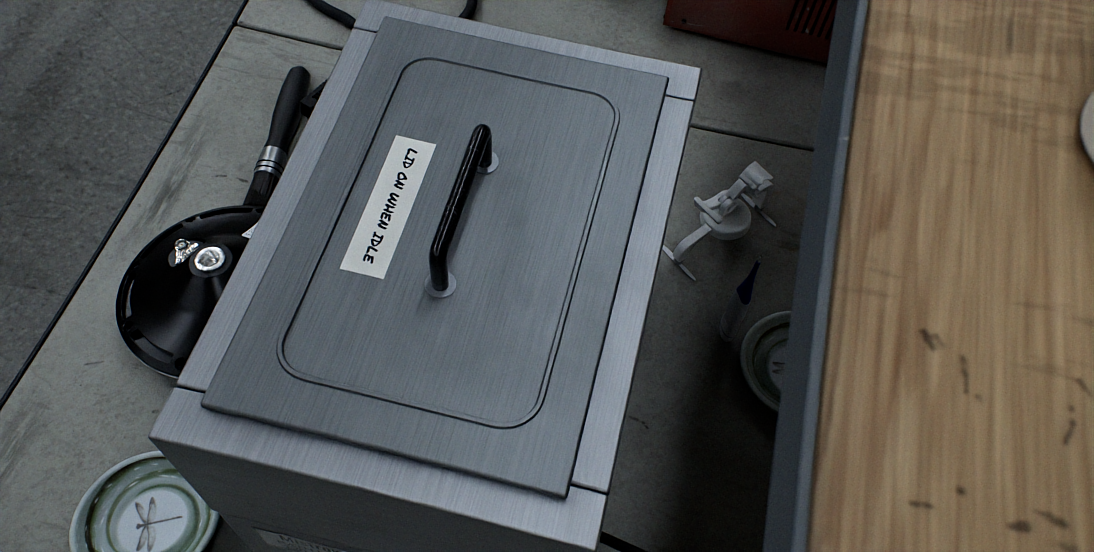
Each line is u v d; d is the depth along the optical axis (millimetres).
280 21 950
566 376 497
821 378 254
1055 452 250
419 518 490
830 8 893
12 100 2036
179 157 861
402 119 584
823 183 301
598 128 585
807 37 912
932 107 308
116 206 1912
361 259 530
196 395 494
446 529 494
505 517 465
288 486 499
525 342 507
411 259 532
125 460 692
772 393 748
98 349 762
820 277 270
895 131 303
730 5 909
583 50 627
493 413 486
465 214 549
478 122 584
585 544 460
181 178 849
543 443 478
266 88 906
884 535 237
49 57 2100
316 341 504
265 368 495
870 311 269
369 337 506
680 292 804
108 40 2132
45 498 702
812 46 919
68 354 760
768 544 258
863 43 323
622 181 564
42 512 697
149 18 2171
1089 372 262
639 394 755
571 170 567
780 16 902
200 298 720
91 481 709
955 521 240
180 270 731
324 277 524
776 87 926
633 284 536
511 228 545
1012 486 245
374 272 526
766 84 927
